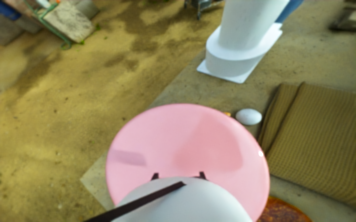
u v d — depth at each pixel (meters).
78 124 1.300
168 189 0.050
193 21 1.521
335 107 0.188
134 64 1.456
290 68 0.248
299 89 0.211
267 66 0.260
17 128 1.477
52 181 1.116
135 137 0.139
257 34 0.164
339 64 0.231
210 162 0.114
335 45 0.246
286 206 0.158
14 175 1.231
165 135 0.133
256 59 0.206
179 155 0.122
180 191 0.051
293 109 0.198
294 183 0.172
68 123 1.333
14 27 2.393
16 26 2.404
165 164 0.122
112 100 1.324
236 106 0.242
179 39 1.453
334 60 0.233
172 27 1.563
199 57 0.310
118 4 2.102
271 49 0.273
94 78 1.515
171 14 1.669
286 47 0.267
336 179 0.158
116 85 1.394
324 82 0.224
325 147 0.174
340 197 0.153
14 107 1.644
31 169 1.214
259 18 0.139
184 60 1.316
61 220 0.969
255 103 0.236
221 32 0.184
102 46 1.735
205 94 0.267
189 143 0.124
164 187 0.055
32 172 1.201
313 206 0.168
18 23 2.125
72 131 1.280
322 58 0.242
